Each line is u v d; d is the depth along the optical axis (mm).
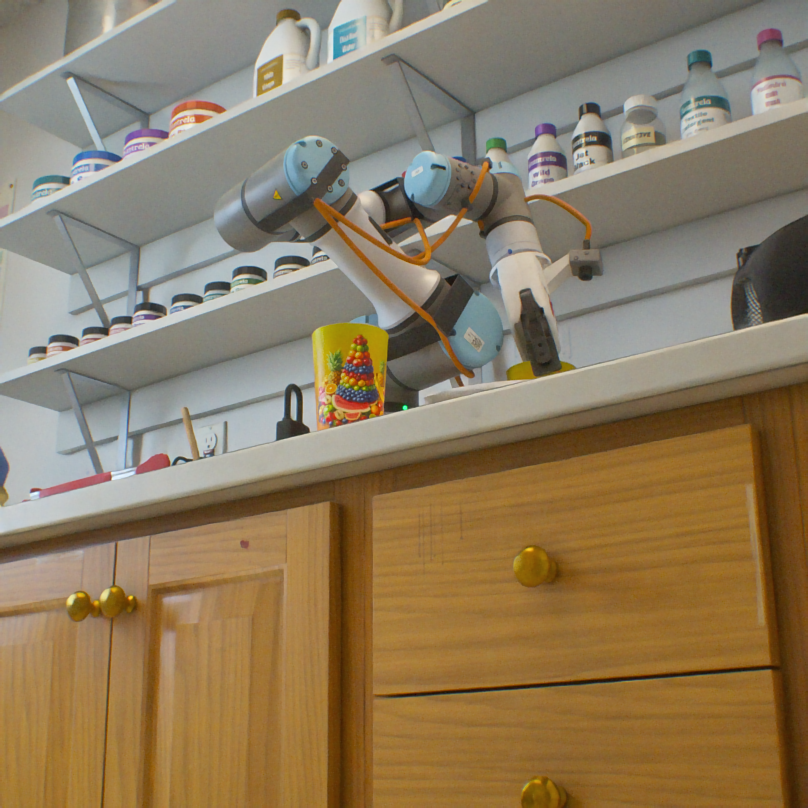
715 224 1645
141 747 1257
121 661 1306
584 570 988
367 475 1182
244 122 1988
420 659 1067
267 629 1193
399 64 1819
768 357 907
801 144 1471
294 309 1964
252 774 1157
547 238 1721
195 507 1315
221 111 2176
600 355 1733
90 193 2214
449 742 1028
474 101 1933
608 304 1730
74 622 1381
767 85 1518
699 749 893
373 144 2059
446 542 1080
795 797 861
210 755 1194
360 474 1187
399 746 1058
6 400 2630
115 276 2457
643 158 1525
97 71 2366
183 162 2111
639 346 1697
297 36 2077
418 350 1375
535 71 1852
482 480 1072
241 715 1182
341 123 1994
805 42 1632
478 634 1036
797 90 1512
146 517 1360
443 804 1016
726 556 917
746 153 1493
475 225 1682
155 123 2501
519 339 1400
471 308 1371
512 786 981
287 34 2079
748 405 957
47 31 2911
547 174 1710
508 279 1407
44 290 2641
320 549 1169
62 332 2560
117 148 2565
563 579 998
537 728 980
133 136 2254
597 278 1743
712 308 1641
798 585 898
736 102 1693
